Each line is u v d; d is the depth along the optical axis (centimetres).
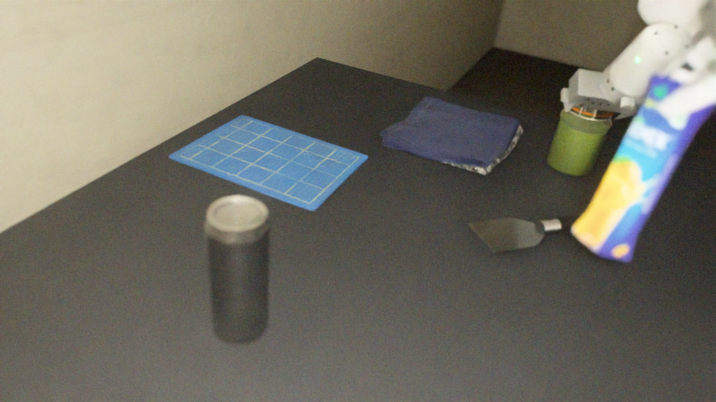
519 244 81.7
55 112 90.5
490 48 427.8
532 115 127.7
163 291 68.2
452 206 91.3
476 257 80.3
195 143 99.8
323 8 161.5
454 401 59.0
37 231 75.3
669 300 76.8
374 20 199.3
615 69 84.3
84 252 72.7
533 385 61.9
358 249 78.9
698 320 73.9
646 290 78.1
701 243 89.7
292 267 74.2
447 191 95.2
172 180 89.2
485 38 396.7
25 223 76.4
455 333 67.2
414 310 69.7
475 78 368.2
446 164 103.4
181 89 116.6
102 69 96.3
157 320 64.2
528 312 71.7
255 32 134.2
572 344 67.8
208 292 68.8
